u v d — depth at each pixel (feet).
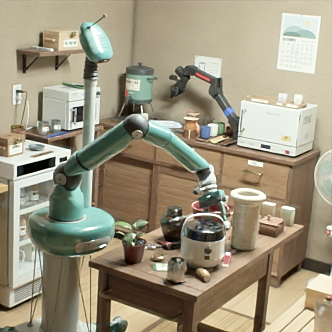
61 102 14.563
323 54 14.838
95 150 9.478
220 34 16.045
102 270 9.394
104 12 16.232
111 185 16.831
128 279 9.182
